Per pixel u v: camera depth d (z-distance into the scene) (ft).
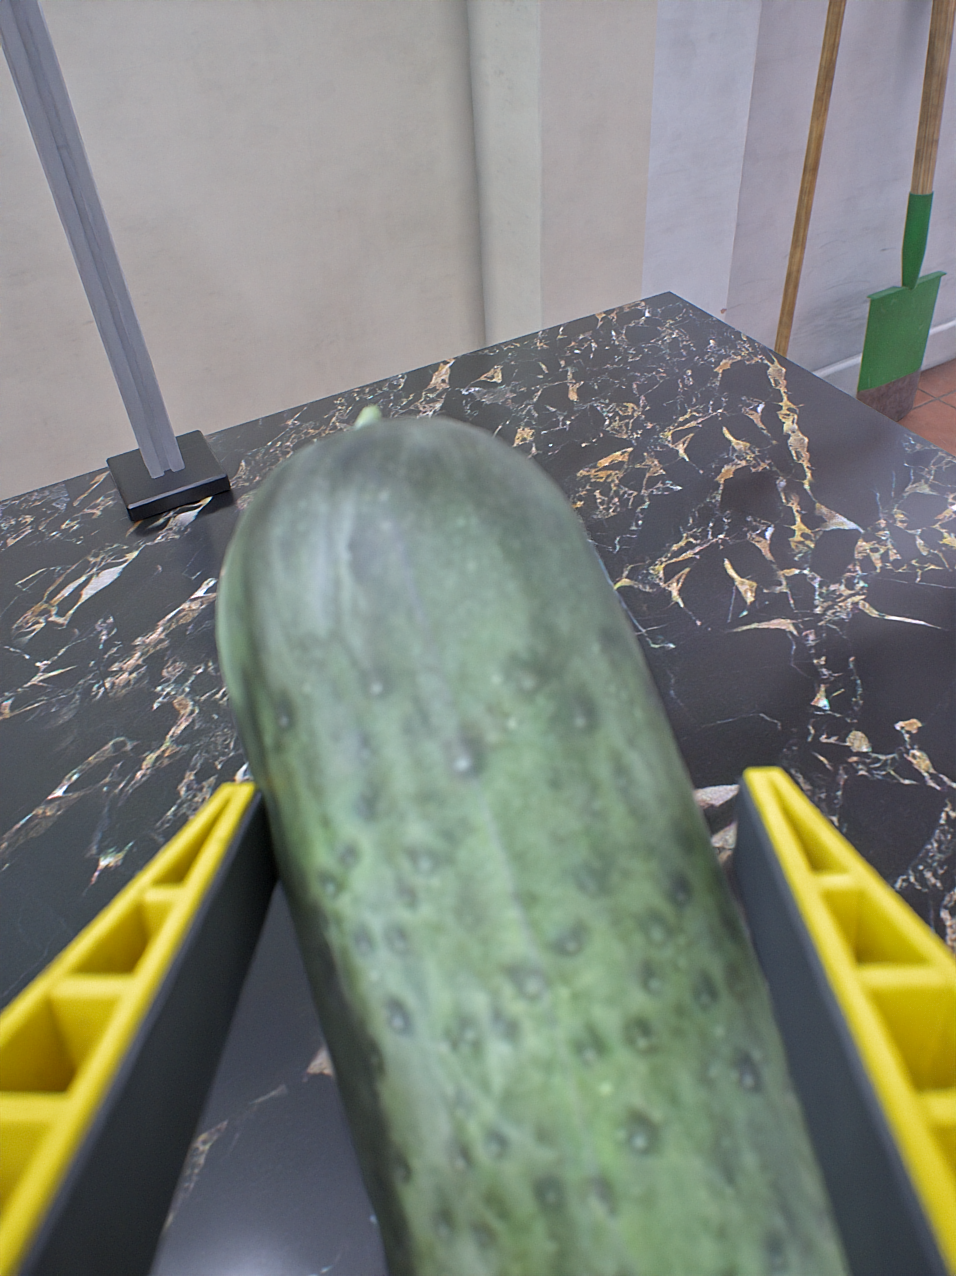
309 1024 1.043
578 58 3.496
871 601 1.483
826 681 1.367
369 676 0.333
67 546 1.724
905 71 5.012
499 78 3.691
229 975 0.329
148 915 0.314
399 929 0.318
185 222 3.644
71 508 1.813
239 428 1.990
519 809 0.319
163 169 3.493
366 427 0.379
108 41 3.168
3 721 1.411
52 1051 0.274
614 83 3.629
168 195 3.555
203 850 0.337
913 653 1.396
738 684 1.374
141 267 3.659
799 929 0.282
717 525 1.648
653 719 0.365
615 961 0.309
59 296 3.569
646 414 1.929
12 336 3.567
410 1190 0.319
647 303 2.303
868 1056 0.232
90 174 1.443
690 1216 0.289
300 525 0.351
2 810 1.288
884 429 1.836
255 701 0.368
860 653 1.403
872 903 0.289
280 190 3.755
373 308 4.268
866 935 0.295
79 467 4.006
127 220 3.534
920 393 6.412
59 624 1.566
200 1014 0.300
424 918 0.314
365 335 4.328
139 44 3.219
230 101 3.472
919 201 5.204
